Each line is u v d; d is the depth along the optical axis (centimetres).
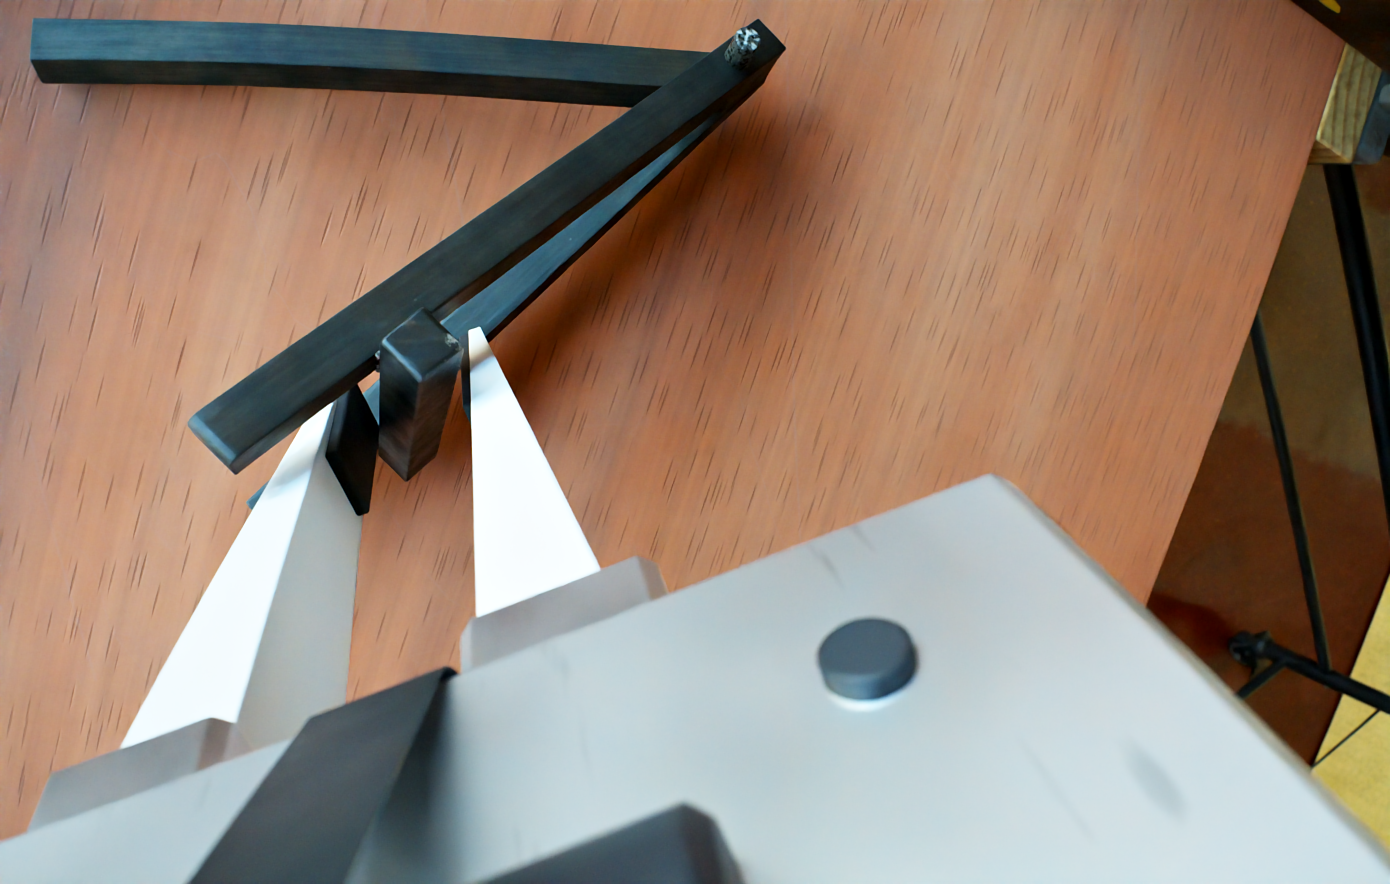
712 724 6.5
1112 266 27.4
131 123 18.8
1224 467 178.2
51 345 19.1
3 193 18.3
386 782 5.7
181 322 19.8
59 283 18.9
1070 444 28.2
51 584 19.9
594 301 22.6
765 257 23.8
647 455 23.8
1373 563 199.1
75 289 19.0
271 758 7.4
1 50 17.8
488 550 11.1
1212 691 5.6
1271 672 174.0
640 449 23.7
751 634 7.1
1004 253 26.2
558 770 6.5
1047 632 6.3
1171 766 5.3
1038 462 27.9
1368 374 72.0
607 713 6.8
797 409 25.0
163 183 19.2
